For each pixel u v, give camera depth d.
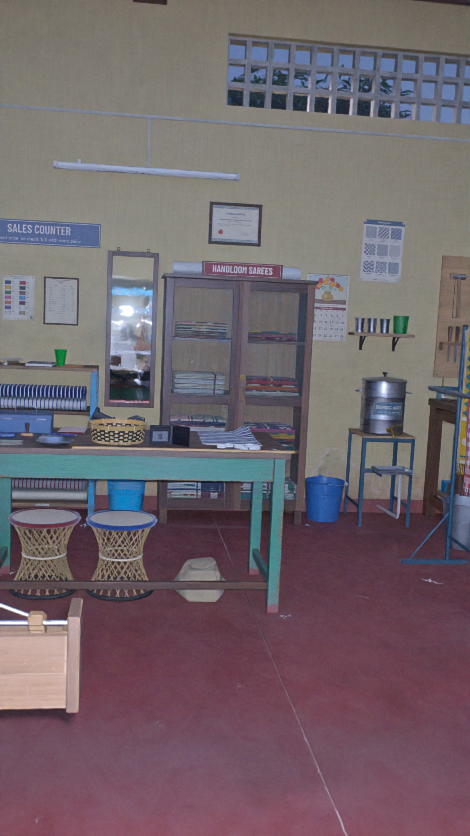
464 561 4.718
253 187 5.505
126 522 3.912
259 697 2.945
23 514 3.971
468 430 3.973
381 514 5.866
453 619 3.818
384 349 5.768
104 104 5.314
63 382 5.516
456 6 5.517
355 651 3.396
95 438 3.744
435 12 5.505
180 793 2.332
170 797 2.310
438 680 3.152
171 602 3.879
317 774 2.461
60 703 1.296
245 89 5.472
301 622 3.695
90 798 2.289
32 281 5.403
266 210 5.536
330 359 5.728
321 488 5.518
